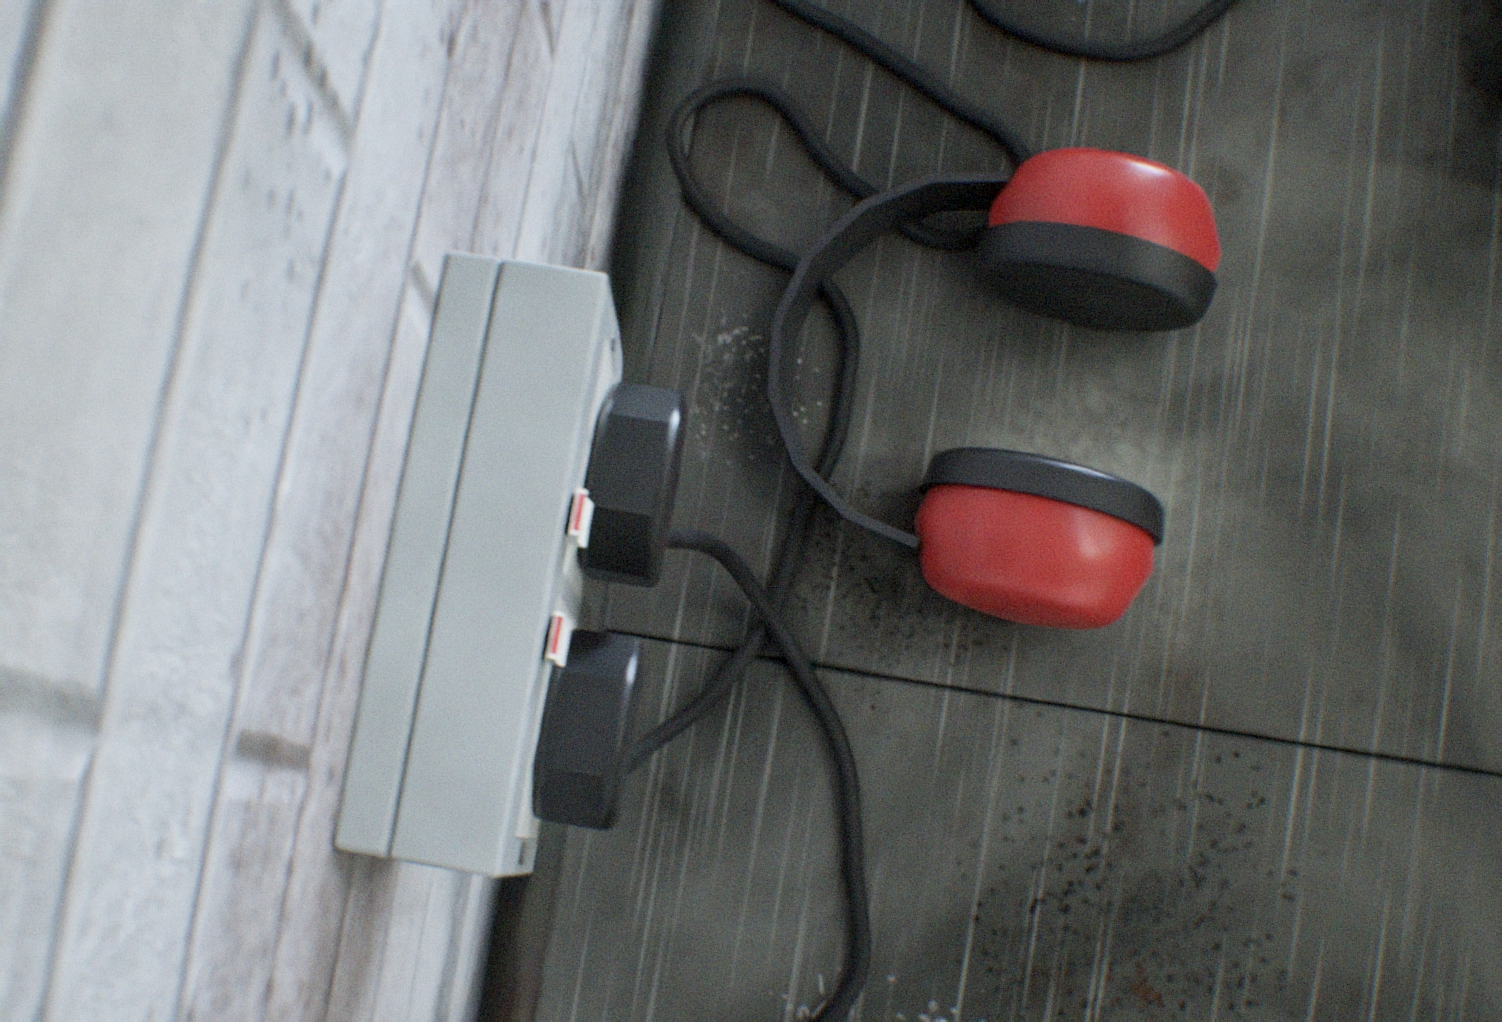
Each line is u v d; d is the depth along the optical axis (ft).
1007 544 2.383
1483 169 2.696
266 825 1.282
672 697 2.584
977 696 2.584
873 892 2.544
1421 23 2.731
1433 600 2.602
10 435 0.739
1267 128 2.705
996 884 2.545
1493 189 2.692
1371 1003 2.519
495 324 1.570
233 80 0.942
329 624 1.380
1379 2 2.735
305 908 1.451
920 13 2.731
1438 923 2.535
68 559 0.827
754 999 2.523
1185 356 2.654
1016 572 2.381
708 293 2.668
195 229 0.926
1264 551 2.612
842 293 2.650
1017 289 2.574
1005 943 2.534
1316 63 2.720
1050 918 2.538
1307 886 2.544
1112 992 2.523
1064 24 2.728
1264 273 2.672
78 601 0.848
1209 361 2.653
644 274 3.559
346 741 1.510
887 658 2.591
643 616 2.600
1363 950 2.530
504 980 3.108
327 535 1.328
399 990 1.991
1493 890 2.541
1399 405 2.643
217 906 1.182
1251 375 2.650
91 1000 0.951
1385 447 2.634
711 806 2.562
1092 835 2.555
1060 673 2.588
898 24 2.728
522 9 1.747
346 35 1.144
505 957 3.064
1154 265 2.424
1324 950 2.530
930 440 2.636
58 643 0.831
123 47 0.785
